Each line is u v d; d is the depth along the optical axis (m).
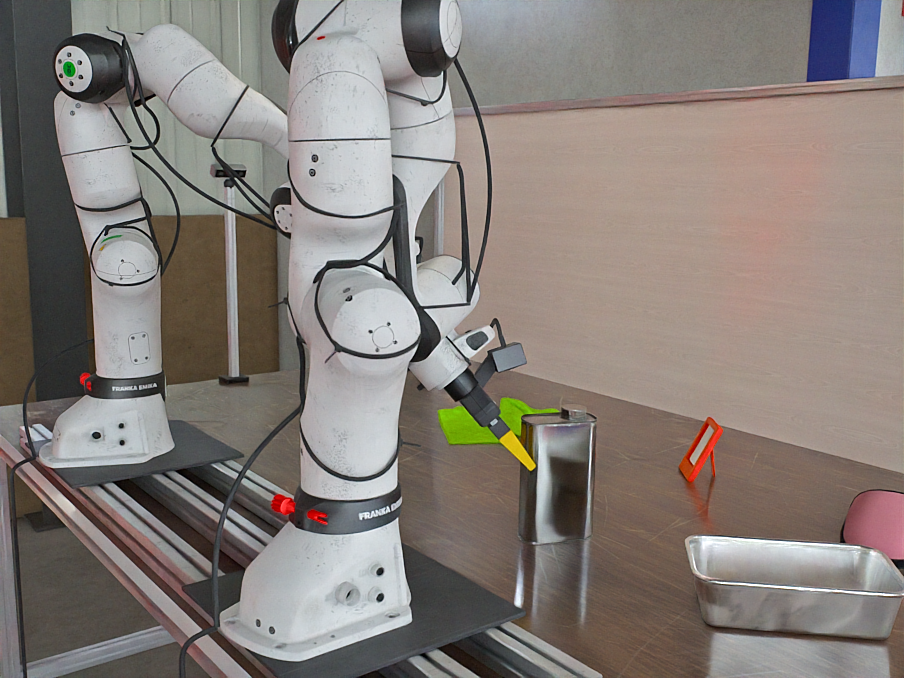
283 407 2.181
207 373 4.199
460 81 3.141
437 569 1.189
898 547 1.322
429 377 1.355
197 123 1.454
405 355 0.954
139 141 4.008
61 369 3.651
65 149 1.538
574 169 2.367
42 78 3.449
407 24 0.995
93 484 1.503
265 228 4.268
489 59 3.013
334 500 1.026
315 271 1.037
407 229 1.176
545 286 2.491
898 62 2.180
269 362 4.378
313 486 1.038
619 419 2.120
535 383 2.474
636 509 1.548
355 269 1.043
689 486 1.667
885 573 1.177
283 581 0.993
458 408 2.188
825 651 1.091
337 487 1.025
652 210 2.180
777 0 2.183
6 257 3.627
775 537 1.436
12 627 2.190
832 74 2.088
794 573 1.238
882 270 1.757
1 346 3.662
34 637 2.833
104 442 1.604
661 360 2.200
